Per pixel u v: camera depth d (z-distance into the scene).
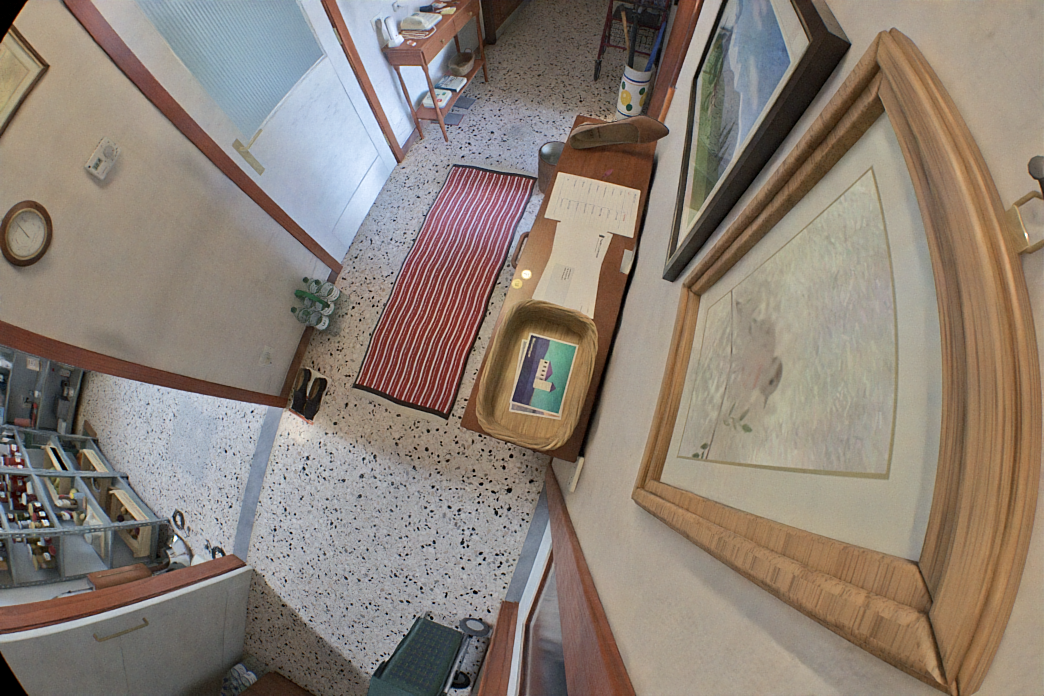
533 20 2.704
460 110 2.340
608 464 0.432
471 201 2.110
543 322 0.721
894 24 0.060
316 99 1.307
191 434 1.767
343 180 1.772
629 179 0.817
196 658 0.996
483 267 1.991
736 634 0.095
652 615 0.163
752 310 0.160
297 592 1.546
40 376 1.346
